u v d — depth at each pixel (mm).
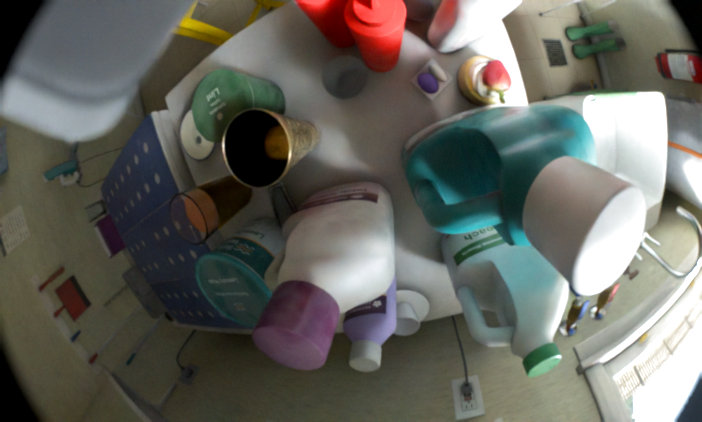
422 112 315
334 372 583
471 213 143
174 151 434
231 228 457
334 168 371
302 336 134
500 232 183
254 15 905
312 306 158
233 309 331
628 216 50
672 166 243
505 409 305
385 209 286
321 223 233
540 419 235
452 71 280
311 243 210
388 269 217
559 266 79
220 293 319
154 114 372
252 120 231
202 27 438
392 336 650
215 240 520
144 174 435
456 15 153
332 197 314
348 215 241
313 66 305
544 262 210
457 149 204
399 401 438
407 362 543
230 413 476
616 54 508
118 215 534
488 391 368
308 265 193
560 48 792
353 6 136
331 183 383
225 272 293
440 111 309
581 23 629
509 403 313
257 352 738
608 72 672
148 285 666
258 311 318
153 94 1285
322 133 350
